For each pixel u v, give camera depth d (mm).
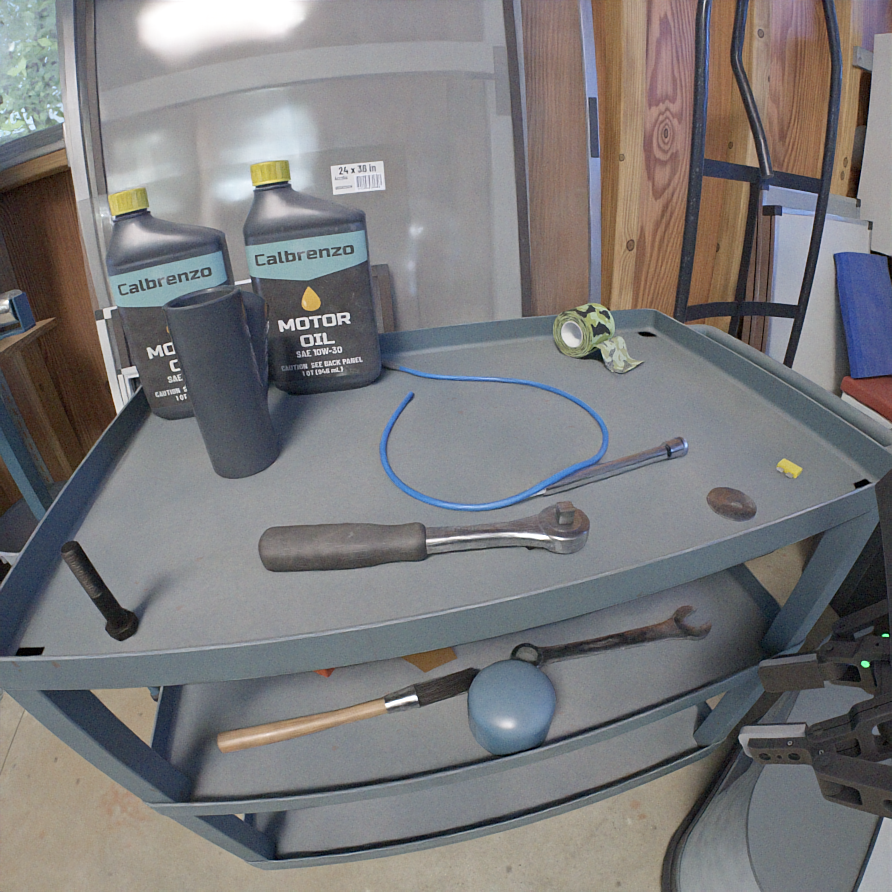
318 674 436
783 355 1132
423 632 213
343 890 516
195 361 300
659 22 869
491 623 221
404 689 402
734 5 843
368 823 486
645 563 226
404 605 249
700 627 447
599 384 470
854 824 312
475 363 527
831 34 561
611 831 576
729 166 714
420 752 366
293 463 371
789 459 342
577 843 567
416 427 411
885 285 1033
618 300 1168
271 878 522
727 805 438
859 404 1027
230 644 193
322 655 208
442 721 392
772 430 381
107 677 189
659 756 535
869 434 357
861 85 981
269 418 365
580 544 270
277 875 527
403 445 387
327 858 428
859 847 290
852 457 328
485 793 518
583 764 541
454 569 270
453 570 270
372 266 758
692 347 533
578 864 538
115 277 357
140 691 788
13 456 614
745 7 601
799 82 973
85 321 1001
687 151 1062
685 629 447
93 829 535
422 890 519
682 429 390
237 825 381
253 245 389
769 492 309
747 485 318
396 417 422
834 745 163
